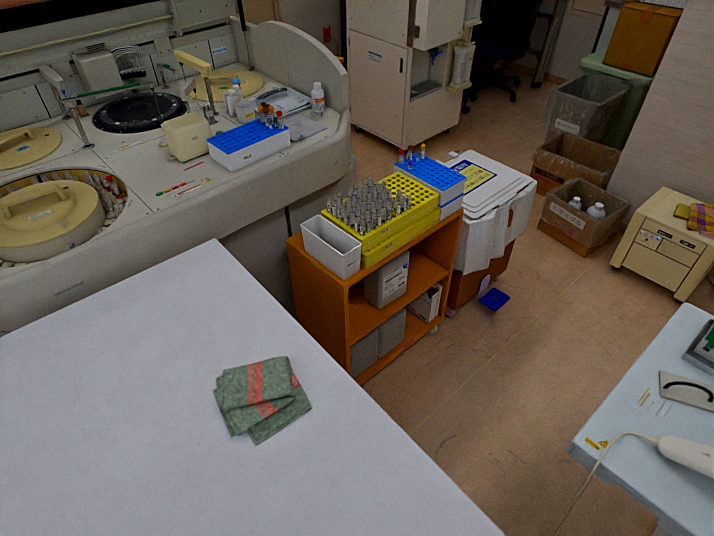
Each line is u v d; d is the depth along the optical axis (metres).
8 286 1.061
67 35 1.540
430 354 2.017
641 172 2.359
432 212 1.556
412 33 2.607
